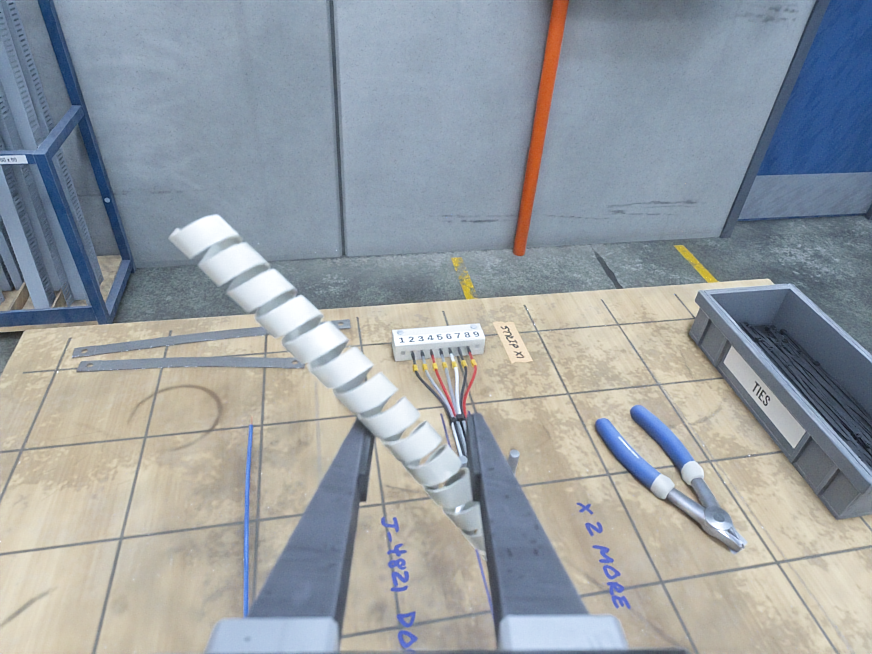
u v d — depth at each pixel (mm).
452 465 186
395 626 414
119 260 2150
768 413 573
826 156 2660
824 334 629
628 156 2337
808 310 648
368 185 2202
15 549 441
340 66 1923
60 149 1784
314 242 2309
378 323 672
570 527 484
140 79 1835
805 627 431
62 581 425
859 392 593
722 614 435
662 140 2321
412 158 2169
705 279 2404
